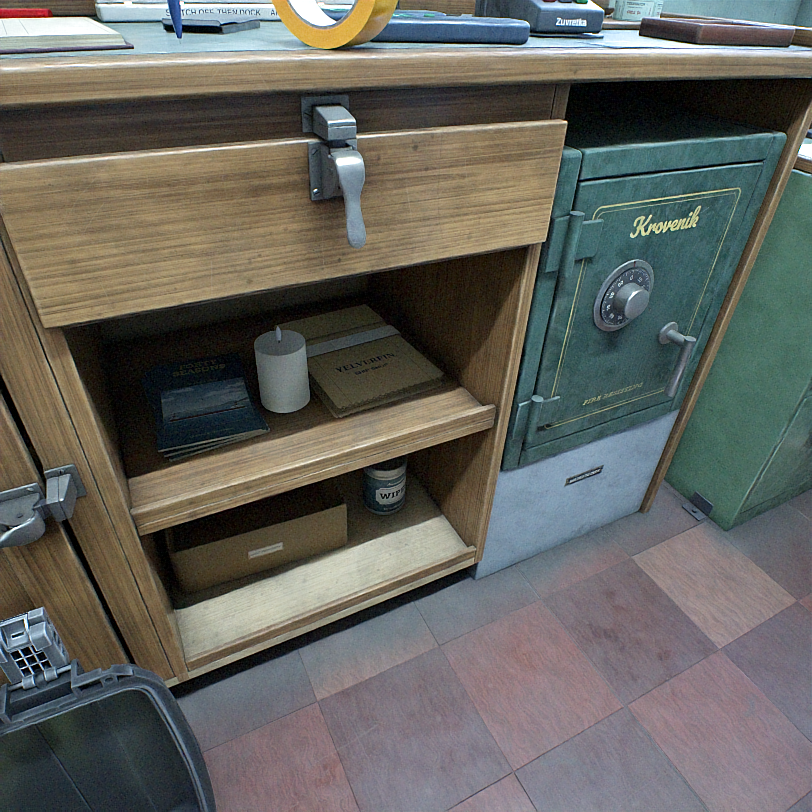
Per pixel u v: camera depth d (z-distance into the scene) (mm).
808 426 1126
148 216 473
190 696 933
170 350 989
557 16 654
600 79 590
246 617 941
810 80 776
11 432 521
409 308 1043
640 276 823
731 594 1125
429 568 1005
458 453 1010
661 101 991
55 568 627
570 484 1086
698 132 779
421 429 810
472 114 569
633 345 919
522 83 555
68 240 456
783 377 1051
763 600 1116
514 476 986
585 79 582
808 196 935
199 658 857
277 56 449
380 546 1068
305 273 567
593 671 991
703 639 1046
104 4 650
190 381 898
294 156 499
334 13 582
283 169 501
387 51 491
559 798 833
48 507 555
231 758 861
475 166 585
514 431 893
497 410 858
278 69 452
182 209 482
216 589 981
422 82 509
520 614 1077
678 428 1139
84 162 431
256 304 1087
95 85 404
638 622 1071
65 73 393
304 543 1013
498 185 611
